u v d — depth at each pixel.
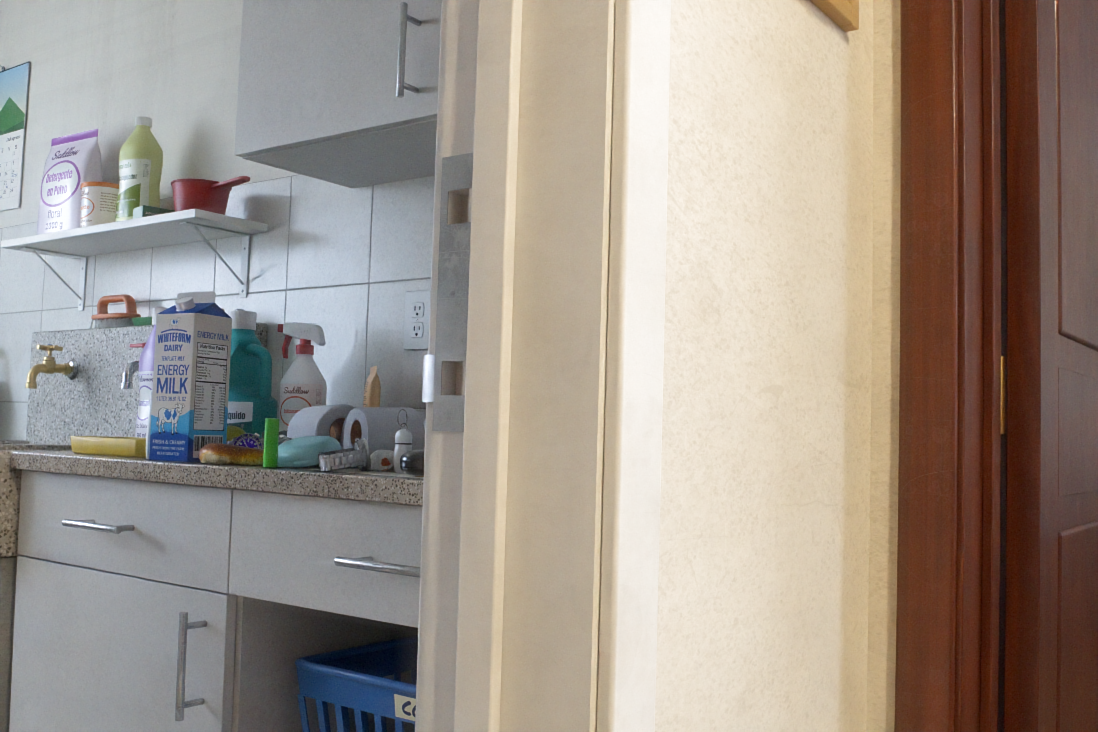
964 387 1.118
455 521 0.794
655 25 0.770
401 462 1.356
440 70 0.843
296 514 1.428
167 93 2.614
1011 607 1.222
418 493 1.280
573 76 0.759
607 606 0.719
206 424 1.644
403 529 1.314
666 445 0.803
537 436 0.755
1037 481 1.215
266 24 1.933
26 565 1.819
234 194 2.431
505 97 0.778
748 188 0.926
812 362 1.038
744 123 0.921
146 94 2.667
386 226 2.139
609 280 0.737
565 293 0.750
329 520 1.391
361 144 1.857
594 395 0.730
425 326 2.052
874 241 1.184
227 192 2.342
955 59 1.133
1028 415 1.225
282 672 1.567
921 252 1.139
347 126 1.788
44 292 2.886
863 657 1.146
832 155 1.090
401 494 1.296
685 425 0.827
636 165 0.746
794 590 0.995
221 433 1.673
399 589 1.311
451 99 0.825
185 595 1.556
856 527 1.132
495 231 0.775
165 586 1.586
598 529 0.726
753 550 0.924
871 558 1.162
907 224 1.150
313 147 1.885
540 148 0.772
